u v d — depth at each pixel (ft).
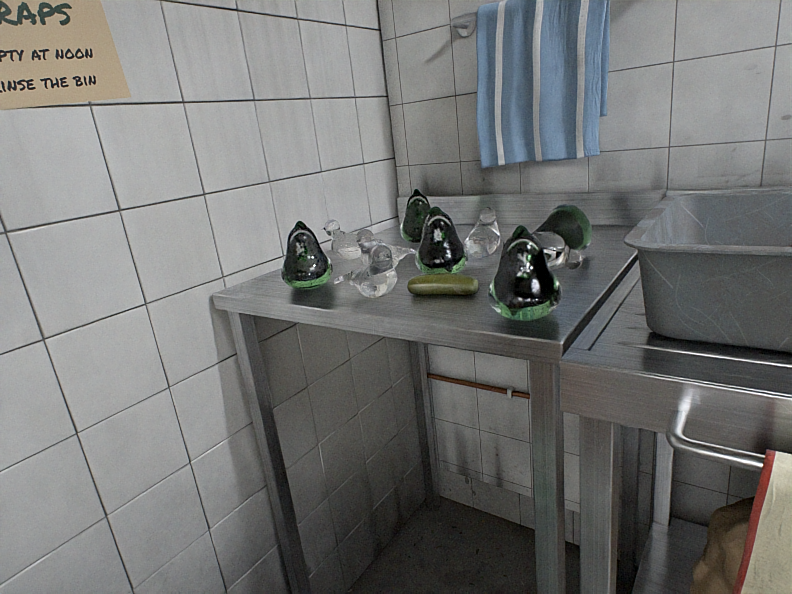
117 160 2.541
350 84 3.887
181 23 2.749
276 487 3.383
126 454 2.713
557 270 2.660
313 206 3.683
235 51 3.038
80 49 2.356
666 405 1.544
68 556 2.519
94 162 2.456
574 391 1.704
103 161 2.489
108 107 2.485
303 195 3.593
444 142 4.073
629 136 3.312
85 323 2.487
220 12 2.934
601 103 3.162
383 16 4.027
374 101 4.141
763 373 1.495
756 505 1.289
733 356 1.596
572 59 3.118
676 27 2.992
